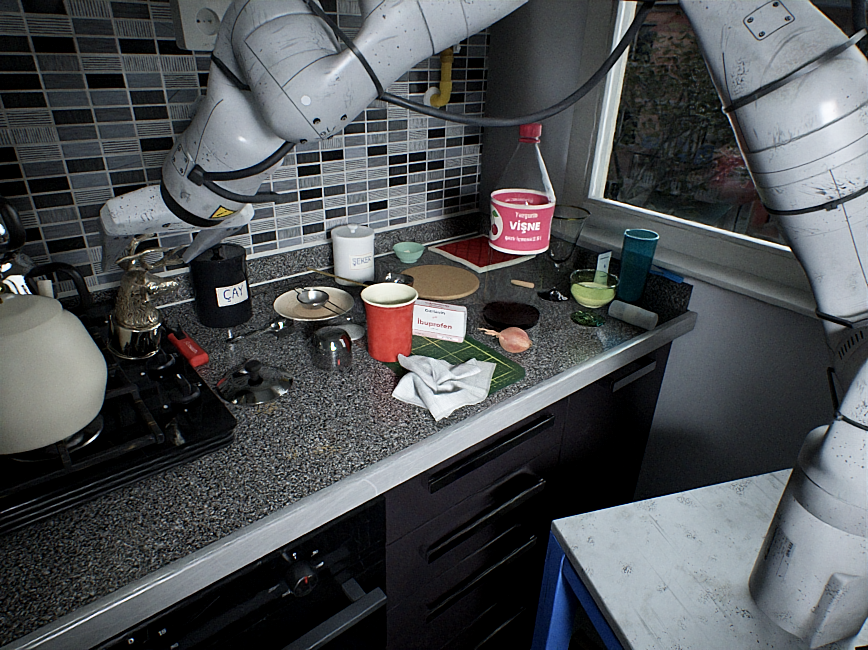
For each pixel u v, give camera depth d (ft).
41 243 3.133
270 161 1.479
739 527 2.318
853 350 1.591
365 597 2.370
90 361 2.090
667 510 2.384
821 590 1.806
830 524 1.716
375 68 1.276
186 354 3.005
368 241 3.882
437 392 2.835
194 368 2.987
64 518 2.080
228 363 3.042
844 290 1.629
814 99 1.315
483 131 4.838
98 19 2.931
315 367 3.036
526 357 3.207
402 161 4.426
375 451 2.455
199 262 3.179
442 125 4.541
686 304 3.809
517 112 4.506
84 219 3.217
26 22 2.766
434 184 4.714
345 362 3.020
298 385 2.880
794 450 3.568
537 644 2.602
